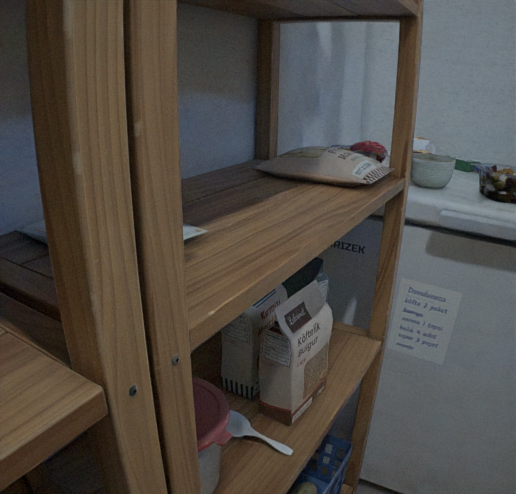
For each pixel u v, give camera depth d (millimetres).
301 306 658
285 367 634
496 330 849
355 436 1017
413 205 857
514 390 864
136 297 241
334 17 730
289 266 414
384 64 1350
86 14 171
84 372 243
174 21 216
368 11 657
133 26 196
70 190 195
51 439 207
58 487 538
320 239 468
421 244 878
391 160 769
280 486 562
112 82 193
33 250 423
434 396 971
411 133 739
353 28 1235
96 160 197
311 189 666
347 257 975
